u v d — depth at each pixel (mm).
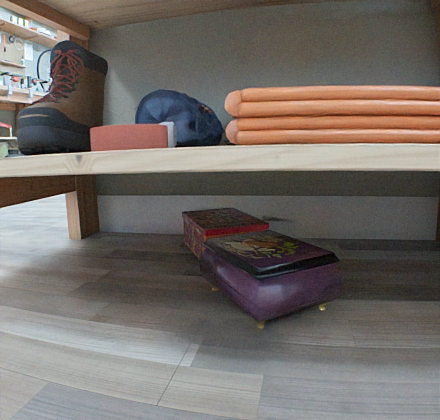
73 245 777
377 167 217
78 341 370
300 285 384
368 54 688
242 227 586
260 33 740
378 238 733
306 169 230
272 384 291
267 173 787
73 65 547
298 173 769
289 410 256
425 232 703
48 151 465
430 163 207
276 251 424
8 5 547
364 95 243
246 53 755
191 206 836
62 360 333
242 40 753
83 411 260
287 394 276
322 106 247
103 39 838
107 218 900
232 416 254
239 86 772
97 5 664
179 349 354
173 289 515
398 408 242
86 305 464
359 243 709
